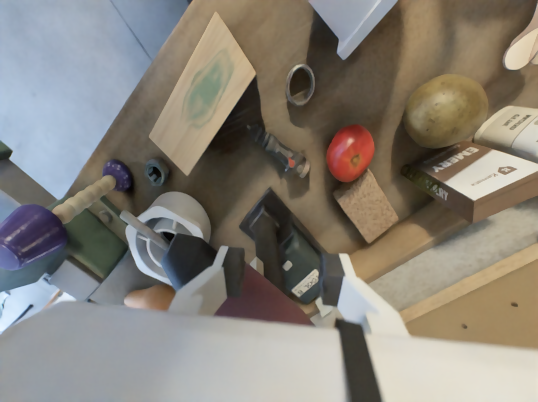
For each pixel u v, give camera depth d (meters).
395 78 0.263
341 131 0.259
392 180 0.330
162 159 0.302
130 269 0.399
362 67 0.256
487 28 0.242
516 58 0.233
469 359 0.055
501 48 0.252
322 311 0.345
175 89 0.199
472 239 0.293
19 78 0.951
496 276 0.234
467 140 0.304
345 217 0.360
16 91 0.975
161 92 0.262
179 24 0.231
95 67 0.942
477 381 0.051
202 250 0.158
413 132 0.252
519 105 0.284
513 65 0.236
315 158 0.309
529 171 0.215
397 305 0.308
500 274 0.233
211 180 0.319
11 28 0.869
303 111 0.278
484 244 0.280
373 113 0.282
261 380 0.052
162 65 0.248
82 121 1.045
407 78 0.264
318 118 0.283
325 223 0.365
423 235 0.325
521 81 0.270
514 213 0.277
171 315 0.068
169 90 0.261
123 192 0.324
